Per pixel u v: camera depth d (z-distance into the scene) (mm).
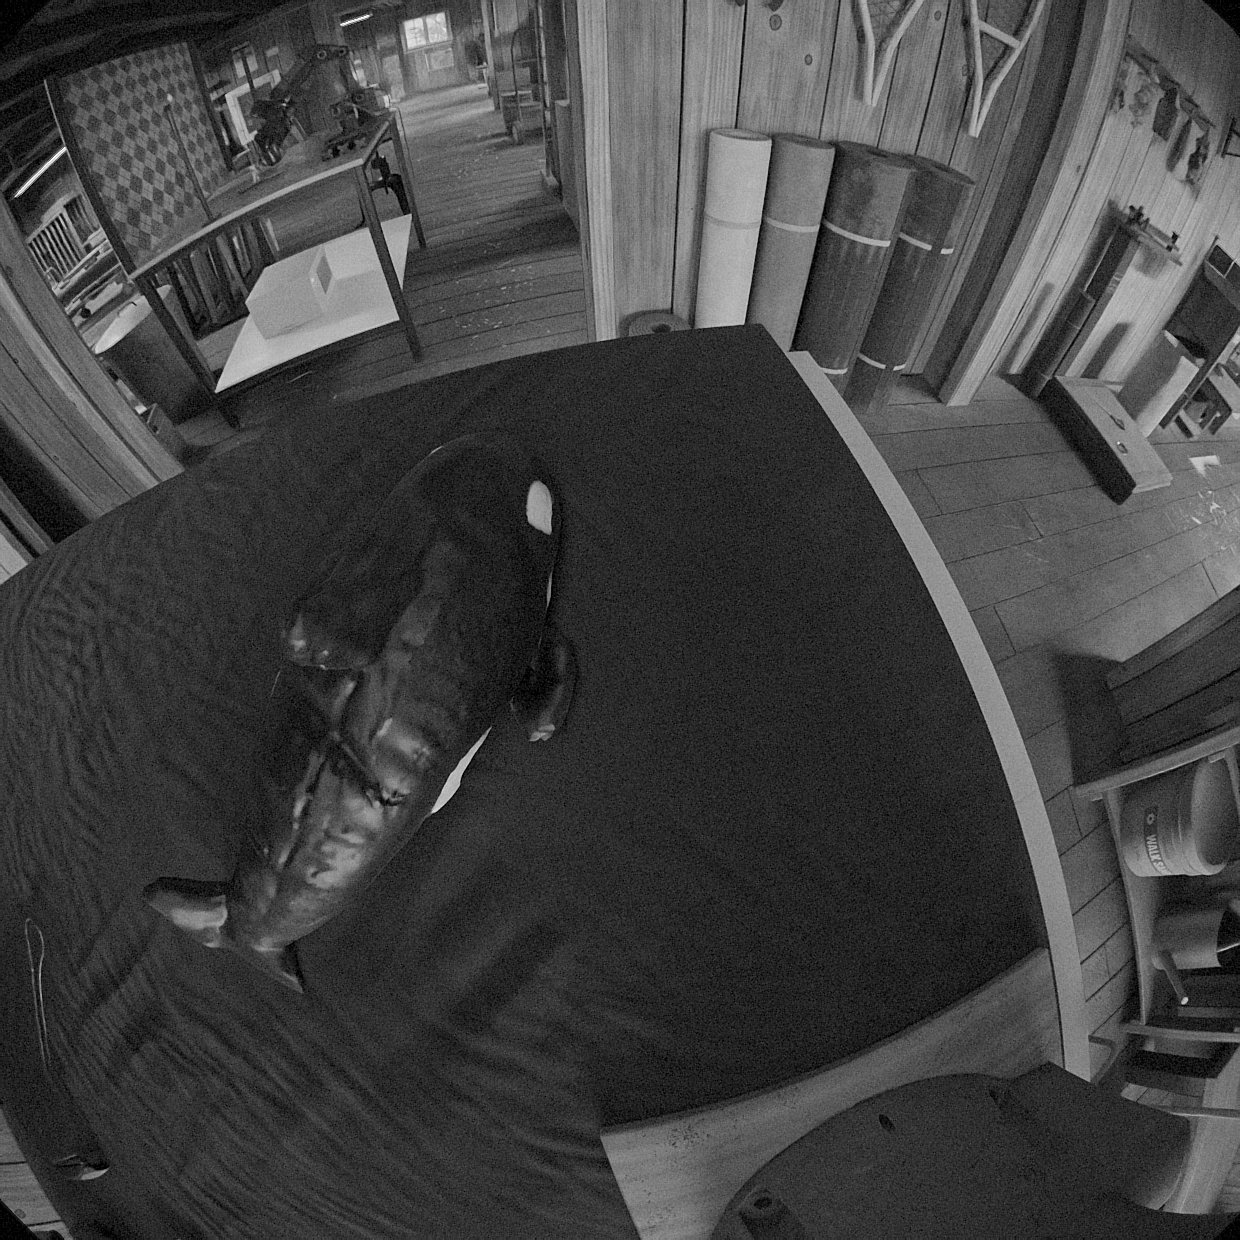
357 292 1709
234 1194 140
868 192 871
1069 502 1510
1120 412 1603
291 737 226
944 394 1667
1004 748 304
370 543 286
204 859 270
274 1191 154
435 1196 177
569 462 403
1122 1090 610
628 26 578
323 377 1805
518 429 421
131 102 503
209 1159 153
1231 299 788
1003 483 1530
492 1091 219
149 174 823
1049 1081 166
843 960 252
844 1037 230
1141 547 1434
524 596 290
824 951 255
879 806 290
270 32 2073
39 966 192
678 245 1155
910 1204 107
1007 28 417
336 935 257
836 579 357
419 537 265
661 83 725
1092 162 768
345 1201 163
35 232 1958
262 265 2408
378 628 232
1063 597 1337
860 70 677
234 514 396
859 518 380
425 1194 177
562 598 353
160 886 206
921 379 1754
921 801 290
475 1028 238
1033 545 1420
